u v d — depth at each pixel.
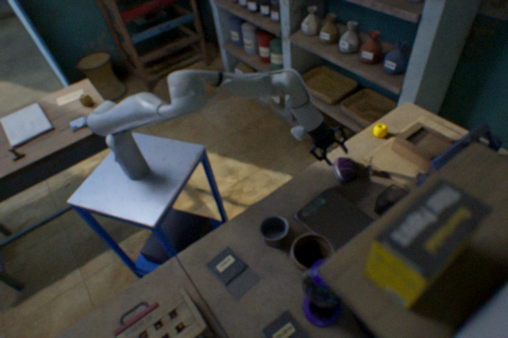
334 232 0.986
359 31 1.972
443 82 1.628
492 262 0.454
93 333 0.882
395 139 1.153
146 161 1.304
